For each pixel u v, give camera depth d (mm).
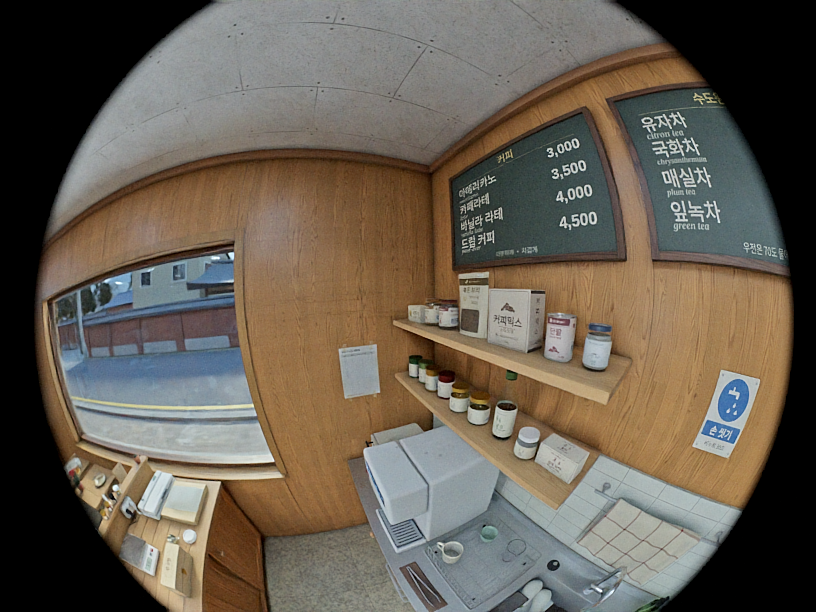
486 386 927
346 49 261
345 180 956
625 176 295
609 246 389
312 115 565
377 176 1026
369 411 1195
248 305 841
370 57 314
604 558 198
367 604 518
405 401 1294
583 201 425
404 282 1190
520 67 303
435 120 688
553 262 580
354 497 1219
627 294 377
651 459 255
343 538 1102
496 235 765
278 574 580
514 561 427
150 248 493
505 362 479
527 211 614
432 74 409
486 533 589
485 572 408
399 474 565
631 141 216
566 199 473
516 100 477
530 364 426
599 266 444
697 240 154
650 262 302
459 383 806
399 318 1205
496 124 625
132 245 409
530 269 674
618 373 309
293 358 973
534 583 306
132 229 385
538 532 526
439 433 781
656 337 304
